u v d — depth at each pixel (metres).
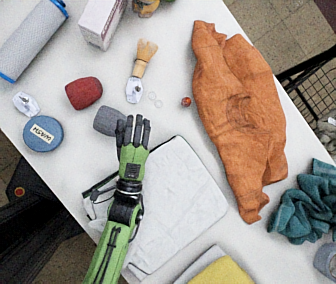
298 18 1.731
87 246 1.499
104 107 0.639
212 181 0.682
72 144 0.672
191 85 0.725
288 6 1.720
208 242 0.728
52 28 0.625
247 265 0.746
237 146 0.700
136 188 0.569
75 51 0.676
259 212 0.754
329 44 1.767
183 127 0.720
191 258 0.720
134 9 0.691
